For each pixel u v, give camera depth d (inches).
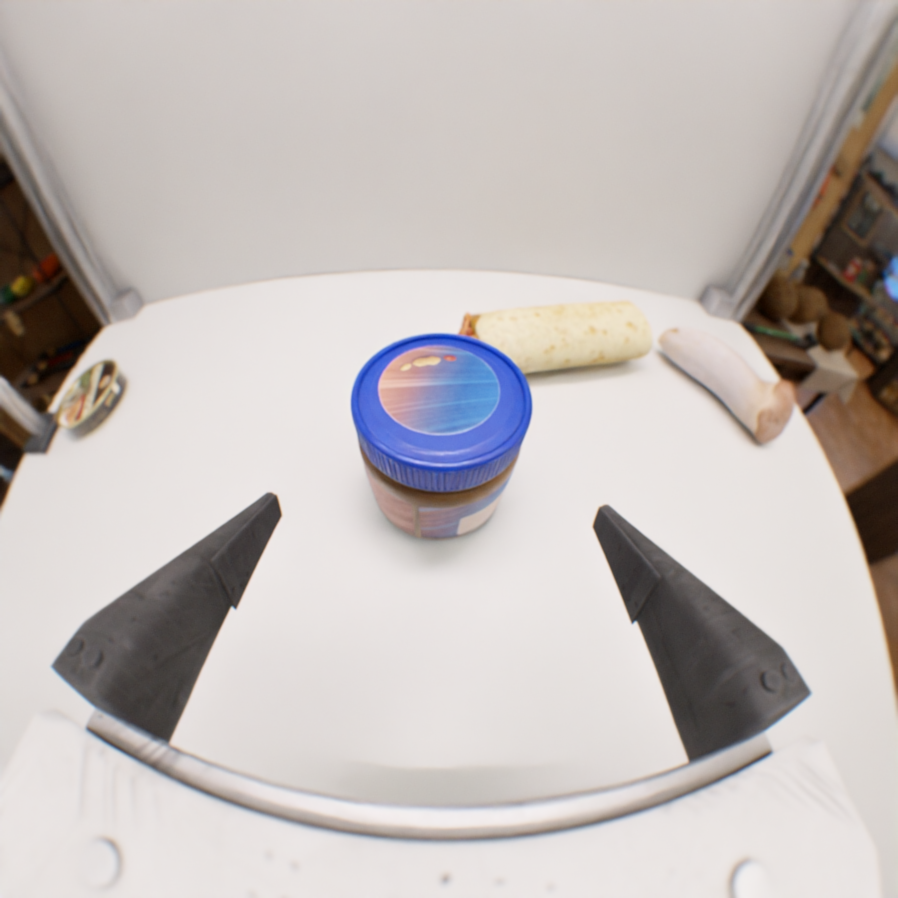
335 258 14.80
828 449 55.21
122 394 10.71
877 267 40.43
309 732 5.73
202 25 4.24
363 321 13.10
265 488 8.98
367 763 5.45
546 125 9.46
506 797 5.04
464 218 13.37
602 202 12.19
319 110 8.69
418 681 6.54
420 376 6.05
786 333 25.70
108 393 9.87
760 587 7.37
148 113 6.50
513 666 6.74
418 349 6.46
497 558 8.16
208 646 2.40
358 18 5.56
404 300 13.98
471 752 5.67
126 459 9.27
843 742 3.68
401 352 6.41
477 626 7.25
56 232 8.29
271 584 7.55
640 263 14.74
